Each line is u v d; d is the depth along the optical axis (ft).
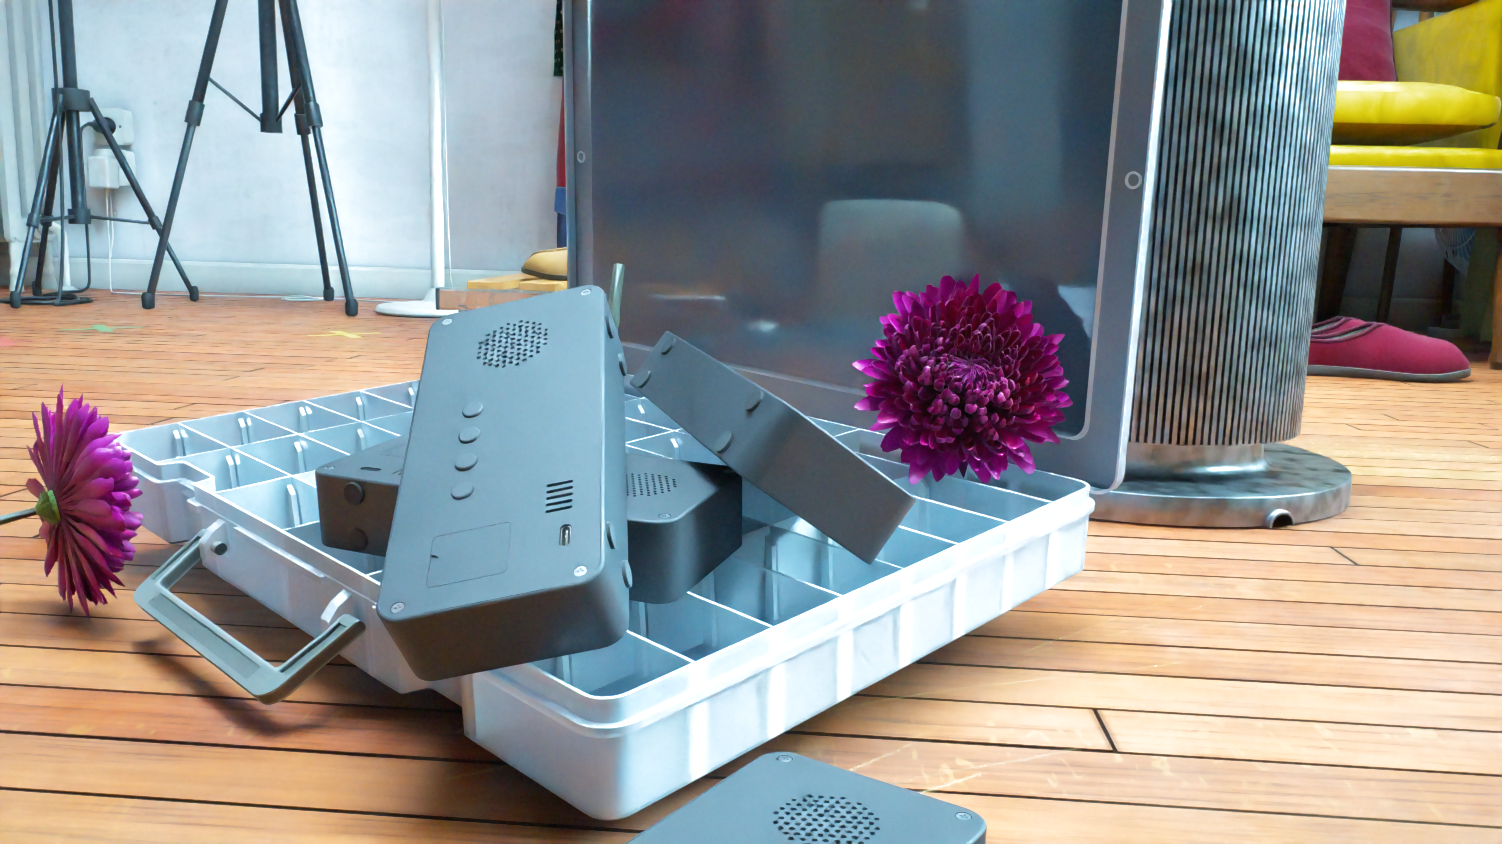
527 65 8.570
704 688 1.215
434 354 1.483
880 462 2.086
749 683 1.275
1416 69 6.792
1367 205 5.744
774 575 1.621
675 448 2.086
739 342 2.391
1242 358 2.597
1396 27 8.035
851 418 2.223
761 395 1.423
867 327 2.152
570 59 2.624
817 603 1.688
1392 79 6.732
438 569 1.193
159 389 4.076
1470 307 6.640
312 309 7.658
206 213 8.956
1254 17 2.466
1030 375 1.827
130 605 1.852
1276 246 2.579
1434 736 1.491
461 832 1.195
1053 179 1.844
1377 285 8.323
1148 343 2.590
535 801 1.262
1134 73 1.733
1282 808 1.293
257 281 8.963
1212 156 2.514
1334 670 1.710
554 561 1.171
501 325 1.503
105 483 1.646
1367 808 1.298
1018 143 1.877
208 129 8.848
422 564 1.203
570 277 2.733
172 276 9.013
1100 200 1.795
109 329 6.021
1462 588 2.136
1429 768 1.401
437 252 7.483
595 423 1.320
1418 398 4.728
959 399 1.794
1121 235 1.787
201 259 9.019
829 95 2.128
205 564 1.818
